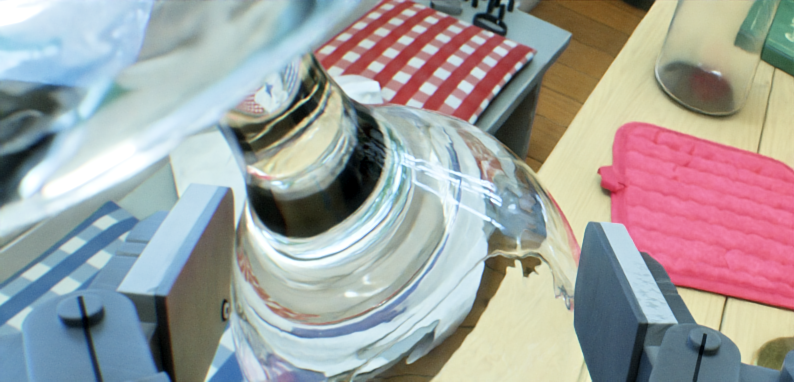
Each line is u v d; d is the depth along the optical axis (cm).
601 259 12.2
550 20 239.2
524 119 141.5
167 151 86.8
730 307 51.6
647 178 58.1
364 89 85.4
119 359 6.1
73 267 58.5
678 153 62.5
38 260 58.3
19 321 52.2
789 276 55.4
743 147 69.2
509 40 123.2
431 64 105.9
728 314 51.0
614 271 11.5
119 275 7.9
